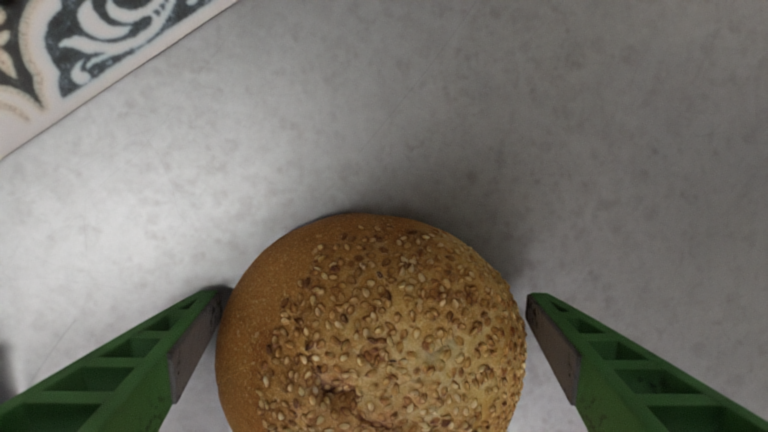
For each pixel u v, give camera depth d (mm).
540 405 156
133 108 137
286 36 140
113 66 135
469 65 146
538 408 156
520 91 148
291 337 114
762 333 163
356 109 143
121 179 138
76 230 138
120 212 138
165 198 139
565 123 150
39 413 85
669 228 156
